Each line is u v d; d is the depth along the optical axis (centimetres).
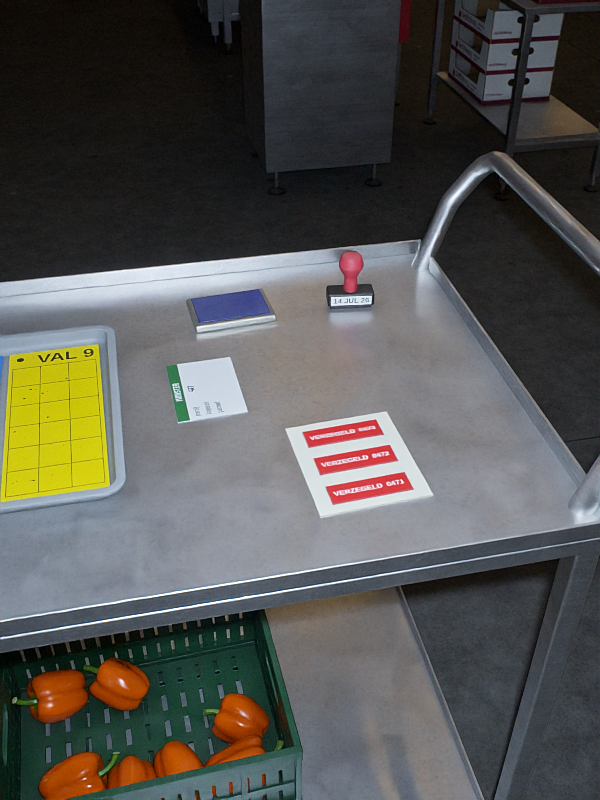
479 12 368.2
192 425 88.9
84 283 110.9
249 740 121.9
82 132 392.0
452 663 165.6
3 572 73.2
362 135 327.6
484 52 341.8
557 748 151.5
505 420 89.5
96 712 133.5
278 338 101.9
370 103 320.7
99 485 81.0
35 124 400.5
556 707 158.0
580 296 275.1
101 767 123.2
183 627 148.0
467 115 408.8
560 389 235.6
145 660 138.9
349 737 131.6
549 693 91.4
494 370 96.6
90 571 73.3
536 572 183.7
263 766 112.0
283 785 117.0
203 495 80.7
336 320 105.0
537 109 347.5
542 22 336.4
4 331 103.2
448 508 79.2
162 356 98.9
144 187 343.2
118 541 76.0
